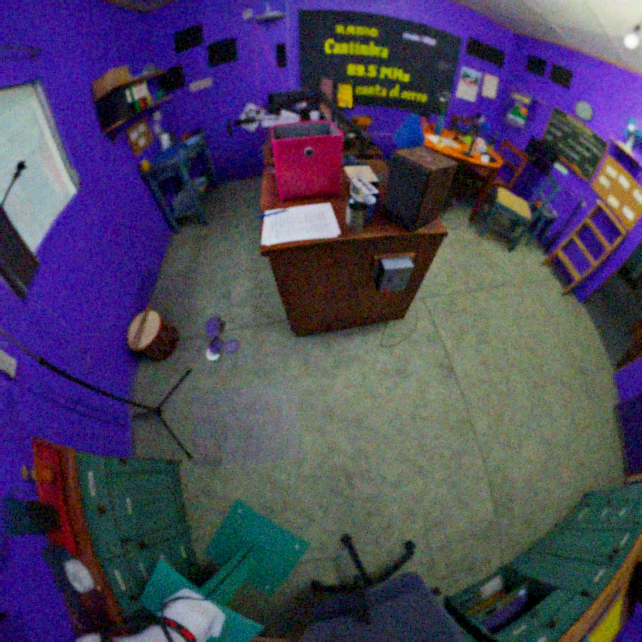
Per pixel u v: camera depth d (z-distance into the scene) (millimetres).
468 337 1460
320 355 1372
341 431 1159
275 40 1098
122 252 1189
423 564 774
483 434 1140
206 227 1968
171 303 1522
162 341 1220
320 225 831
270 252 775
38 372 424
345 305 1218
